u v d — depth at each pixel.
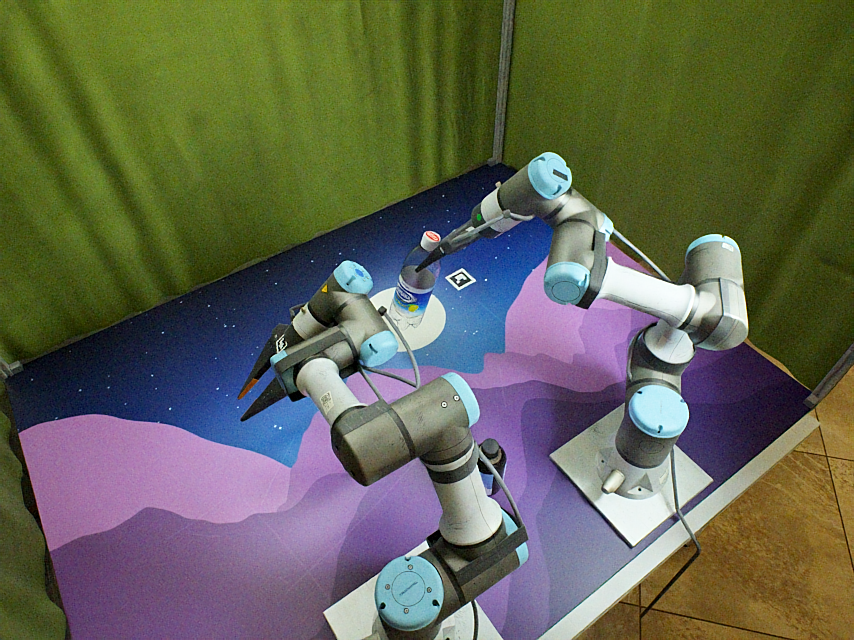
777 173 1.086
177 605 0.963
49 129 1.043
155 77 1.092
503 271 1.461
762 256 1.175
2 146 1.022
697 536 1.740
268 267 1.483
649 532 1.019
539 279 1.441
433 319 1.361
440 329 1.341
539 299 1.398
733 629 1.637
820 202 1.048
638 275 0.800
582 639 1.626
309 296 1.415
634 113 1.288
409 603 0.757
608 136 1.394
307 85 1.280
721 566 1.748
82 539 1.037
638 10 1.179
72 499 1.086
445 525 0.810
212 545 1.026
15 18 0.929
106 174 1.161
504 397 1.218
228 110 1.214
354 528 1.042
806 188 1.045
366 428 0.702
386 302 1.398
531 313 1.369
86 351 1.314
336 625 0.930
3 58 0.944
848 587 1.705
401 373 1.262
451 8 1.369
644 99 1.254
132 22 1.016
